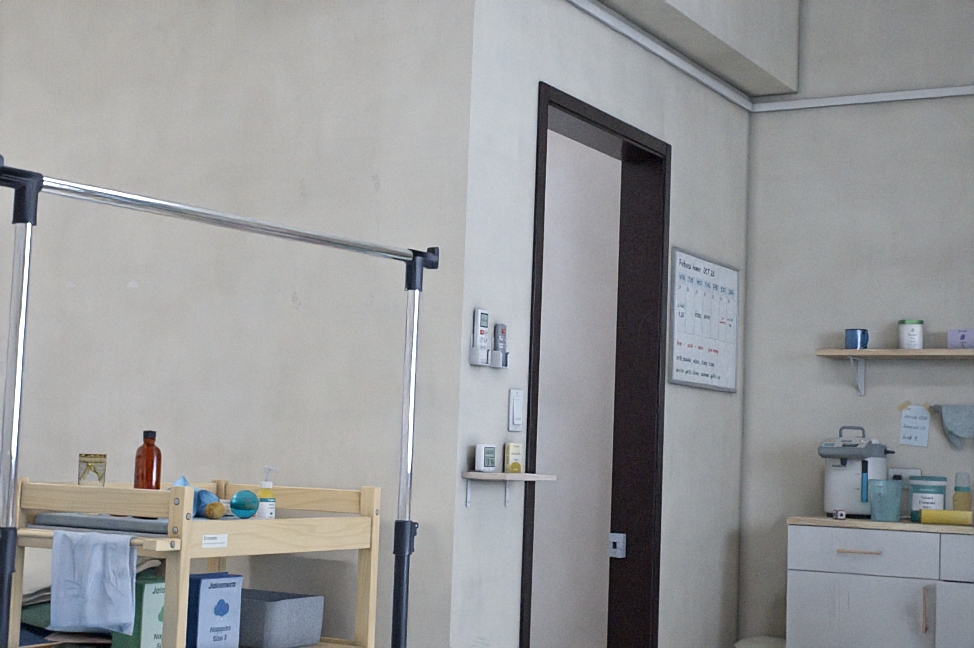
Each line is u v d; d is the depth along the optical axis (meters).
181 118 4.786
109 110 4.941
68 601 3.563
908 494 5.752
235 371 4.587
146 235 4.812
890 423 5.810
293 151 4.558
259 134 4.627
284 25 4.619
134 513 3.598
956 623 5.113
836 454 5.532
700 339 5.688
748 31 5.623
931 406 5.685
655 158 5.423
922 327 5.688
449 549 4.167
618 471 5.392
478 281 4.295
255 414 4.535
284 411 4.484
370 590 4.172
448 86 4.309
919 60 5.886
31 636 4.352
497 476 4.144
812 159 6.059
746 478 6.069
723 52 5.546
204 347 4.655
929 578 5.223
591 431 5.648
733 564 5.992
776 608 5.960
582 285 5.723
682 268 5.546
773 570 5.980
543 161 4.616
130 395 4.783
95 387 4.858
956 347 5.597
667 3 4.980
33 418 4.979
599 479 5.614
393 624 2.489
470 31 4.290
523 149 4.533
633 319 5.419
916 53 5.894
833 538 5.399
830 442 5.594
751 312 6.124
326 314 4.443
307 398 4.448
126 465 4.764
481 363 4.244
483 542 4.304
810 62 6.101
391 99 4.401
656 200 5.418
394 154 4.378
